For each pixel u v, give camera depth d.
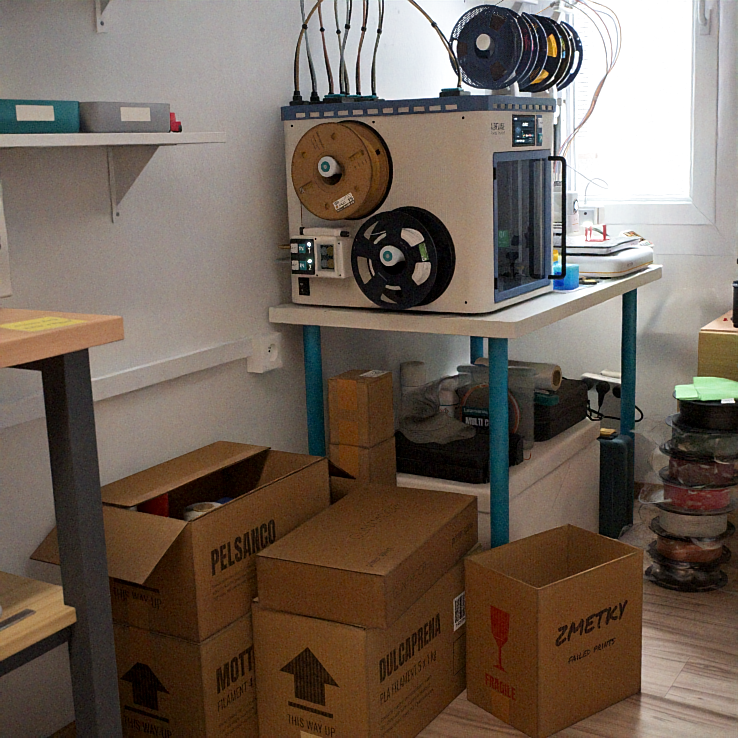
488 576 2.015
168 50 2.079
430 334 3.107
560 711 1.995
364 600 1.808
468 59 2.654
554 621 1.949
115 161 1.964
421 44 2.930
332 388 2.318
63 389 1.233
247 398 2.380
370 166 2.132
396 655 1.909
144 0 2.013
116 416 2.033
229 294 2.297
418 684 1.992
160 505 2.010
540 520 2.559
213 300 2.253
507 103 2.159
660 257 3.109
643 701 2.102
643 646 2.328
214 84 2.203
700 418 2.509
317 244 2.247
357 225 2.264
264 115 2.354
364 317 2.273
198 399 2.236
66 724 1.984
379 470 2.345
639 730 1.999
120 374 2.006
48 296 1.868
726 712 2.052
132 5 1.987
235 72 2.258
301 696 1.918
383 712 1.886
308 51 2.411
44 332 1.160
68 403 1.235
